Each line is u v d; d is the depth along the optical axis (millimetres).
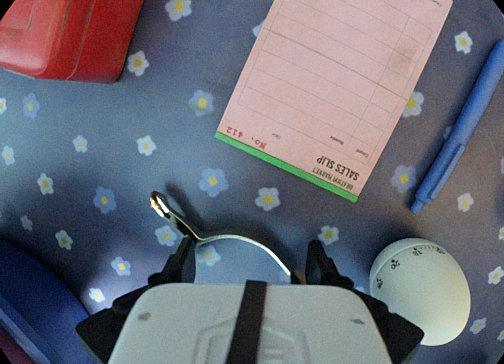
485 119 160
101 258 214
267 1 154
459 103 159
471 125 151
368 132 165
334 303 108
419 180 176
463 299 125
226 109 168
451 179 173
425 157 171
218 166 185
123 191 196
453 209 179
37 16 100
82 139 188
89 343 104
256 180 185
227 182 187
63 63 116
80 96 179
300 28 153
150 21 162
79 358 176
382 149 167
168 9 160
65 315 190
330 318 99
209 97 173
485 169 169
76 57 123
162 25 163
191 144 182
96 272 219
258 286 116
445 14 140
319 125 167
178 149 184
